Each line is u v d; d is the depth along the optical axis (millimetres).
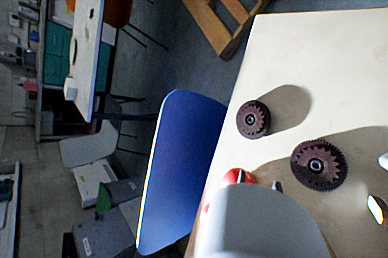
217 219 89
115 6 1460
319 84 207
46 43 1938
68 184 1721
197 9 1192
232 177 241
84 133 2846
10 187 1477
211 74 1224
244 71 278
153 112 1772
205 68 1266
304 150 201
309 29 215
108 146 1469
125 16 1277
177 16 1517
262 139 255
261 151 256
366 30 179
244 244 71
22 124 2434
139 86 2004
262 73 257
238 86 286
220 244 74
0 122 2262
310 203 211
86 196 1527
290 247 70
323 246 79
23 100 2360
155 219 429
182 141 415
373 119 174
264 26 256
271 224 78
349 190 186
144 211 398
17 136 2185
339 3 727
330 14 200
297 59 224
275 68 244
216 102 448
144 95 1915
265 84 253
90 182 1703
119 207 1285
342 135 191
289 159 228
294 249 69
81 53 1127
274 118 243
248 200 91
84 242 972
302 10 824
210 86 1229
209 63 1239
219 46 1049
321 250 75
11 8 2021
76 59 1238
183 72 1444
